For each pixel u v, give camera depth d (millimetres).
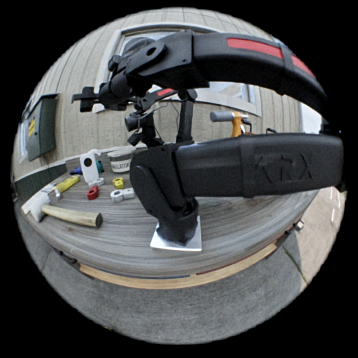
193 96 418
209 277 461
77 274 337
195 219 136
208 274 484
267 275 409
